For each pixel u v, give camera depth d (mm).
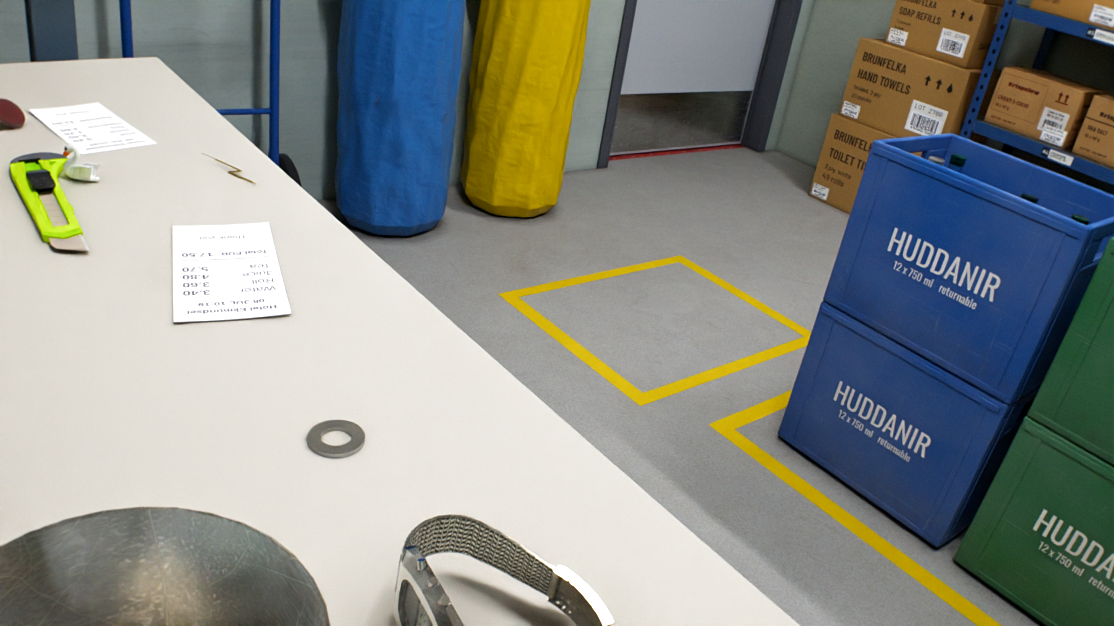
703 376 1928
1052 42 2802
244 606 232
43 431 319
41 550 213
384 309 449
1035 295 1265
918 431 1478
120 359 370
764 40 3579
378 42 2044
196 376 369
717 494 1555
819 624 1299
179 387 359
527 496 334
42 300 402
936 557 1482
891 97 2949
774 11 3514
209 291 435
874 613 1336
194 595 235
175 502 299
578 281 2271
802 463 1683
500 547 280
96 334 384
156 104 702
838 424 1615
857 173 3105
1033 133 2541
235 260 471
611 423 1707
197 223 507
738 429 1757
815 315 2316
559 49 2340
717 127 3650
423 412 373
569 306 2134
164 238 482
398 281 480
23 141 584
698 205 2977
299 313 431
